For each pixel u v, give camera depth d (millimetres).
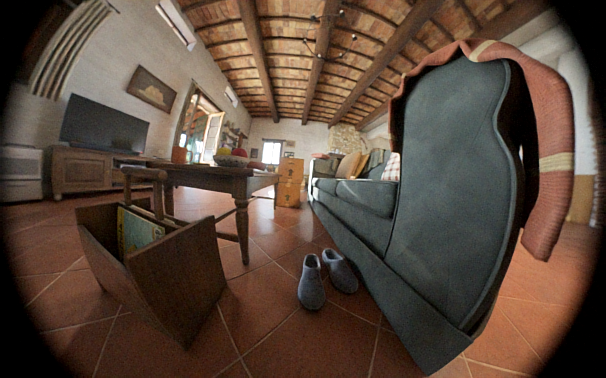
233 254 443
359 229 485
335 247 621
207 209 943
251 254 479
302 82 3150
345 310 215
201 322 110
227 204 1251
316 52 1718
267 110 5133
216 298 193
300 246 626
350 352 94
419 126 187
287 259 488
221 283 238
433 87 125
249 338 118
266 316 188
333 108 4544
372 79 2180
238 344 98
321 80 2967
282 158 1496
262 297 253
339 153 5359
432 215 151
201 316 118
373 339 111
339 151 5382
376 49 1464
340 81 2871
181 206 816
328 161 1882
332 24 1026
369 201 403
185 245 147
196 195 1347
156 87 817
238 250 485
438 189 145
